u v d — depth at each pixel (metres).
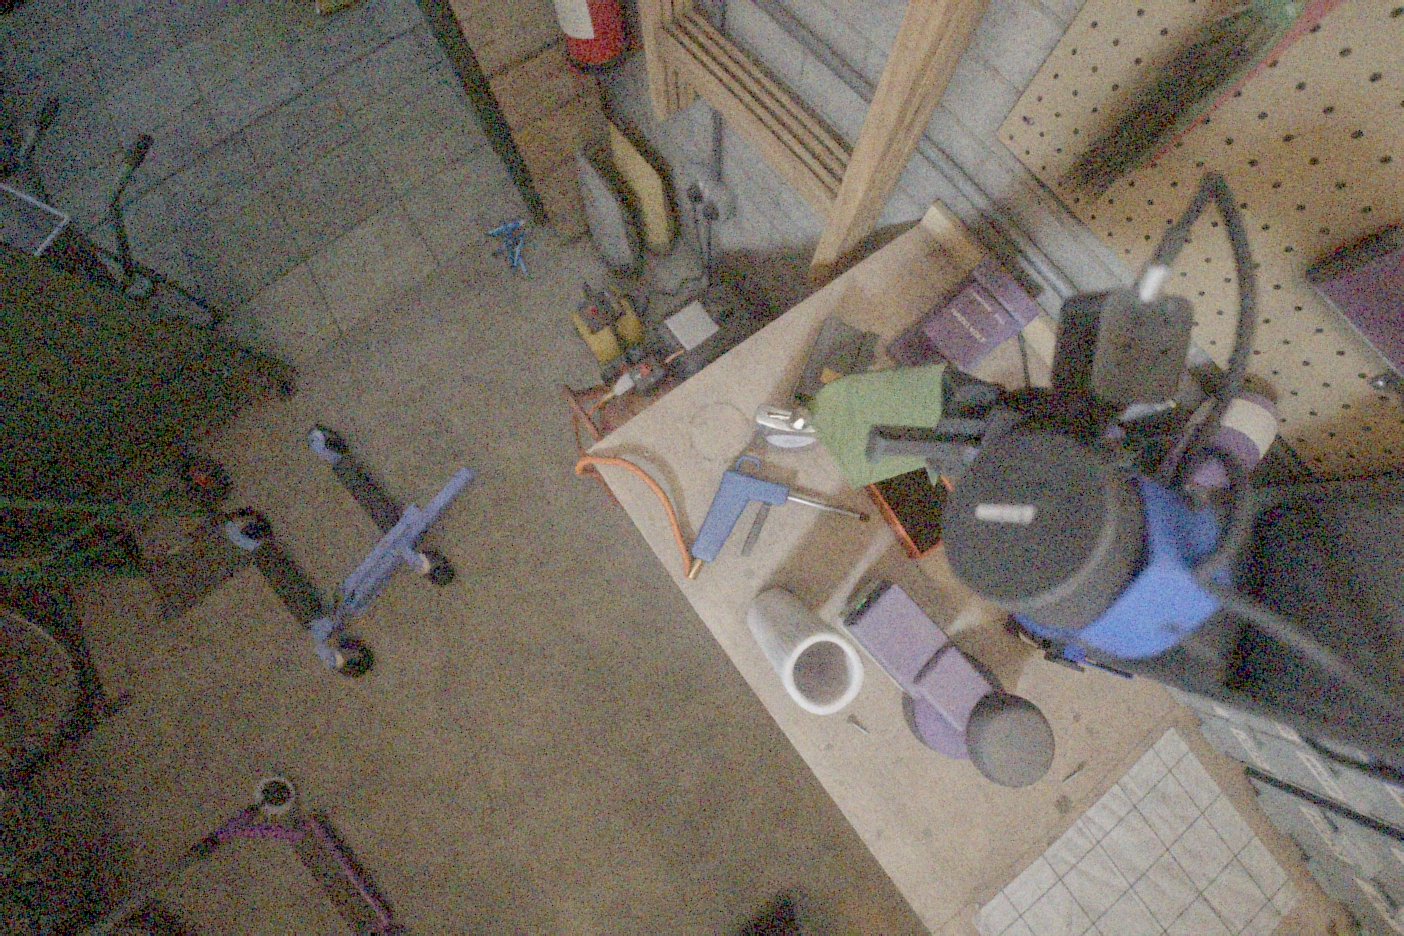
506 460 1.544
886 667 0.484
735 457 0.621
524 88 1.209
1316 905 0.485
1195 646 0.137
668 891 1.264
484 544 1.488
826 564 0.590
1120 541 0.127
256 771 1.343
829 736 0.546
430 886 1.272
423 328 1.653
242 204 1.803
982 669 0.521
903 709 0.548
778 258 1.201
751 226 1.214
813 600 0.581
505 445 1.555
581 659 1.410
